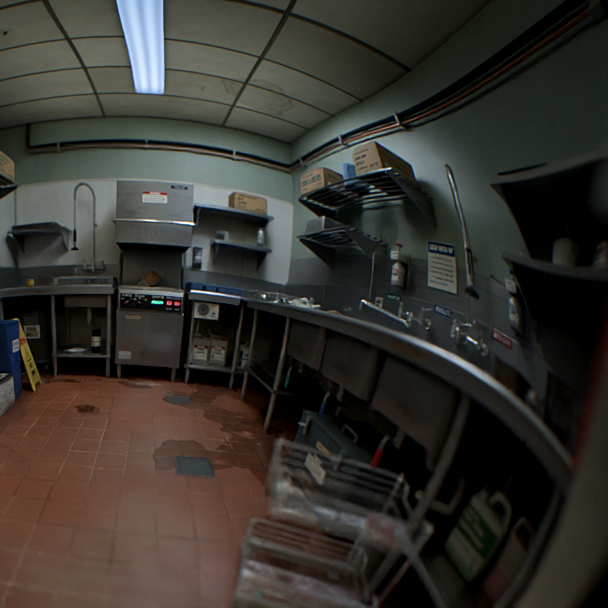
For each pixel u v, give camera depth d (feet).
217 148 6.196
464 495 2.805
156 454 5.799
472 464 1.936
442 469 1.922
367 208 3.560
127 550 3.853
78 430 6.625
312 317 4.045
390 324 4.165
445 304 2.539
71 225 8.894
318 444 4.277
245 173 6.712
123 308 8.533
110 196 8.111
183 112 5.097
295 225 7.301
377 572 2.797
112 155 7.109
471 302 1.844
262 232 7.476
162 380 9.913
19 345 7.828
